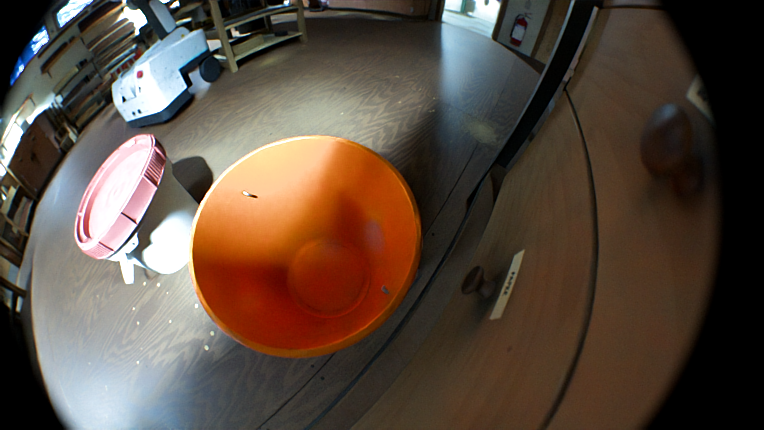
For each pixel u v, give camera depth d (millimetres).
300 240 453
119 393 182
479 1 3188
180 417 218
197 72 1225
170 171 358
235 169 248
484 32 2113
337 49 1179
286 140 267
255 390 300
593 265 62
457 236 361
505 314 118
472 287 165
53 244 384
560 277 83
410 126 706
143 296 377
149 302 371
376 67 992
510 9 1394
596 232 71
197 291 162
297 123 720
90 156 805
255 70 1052
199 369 306
